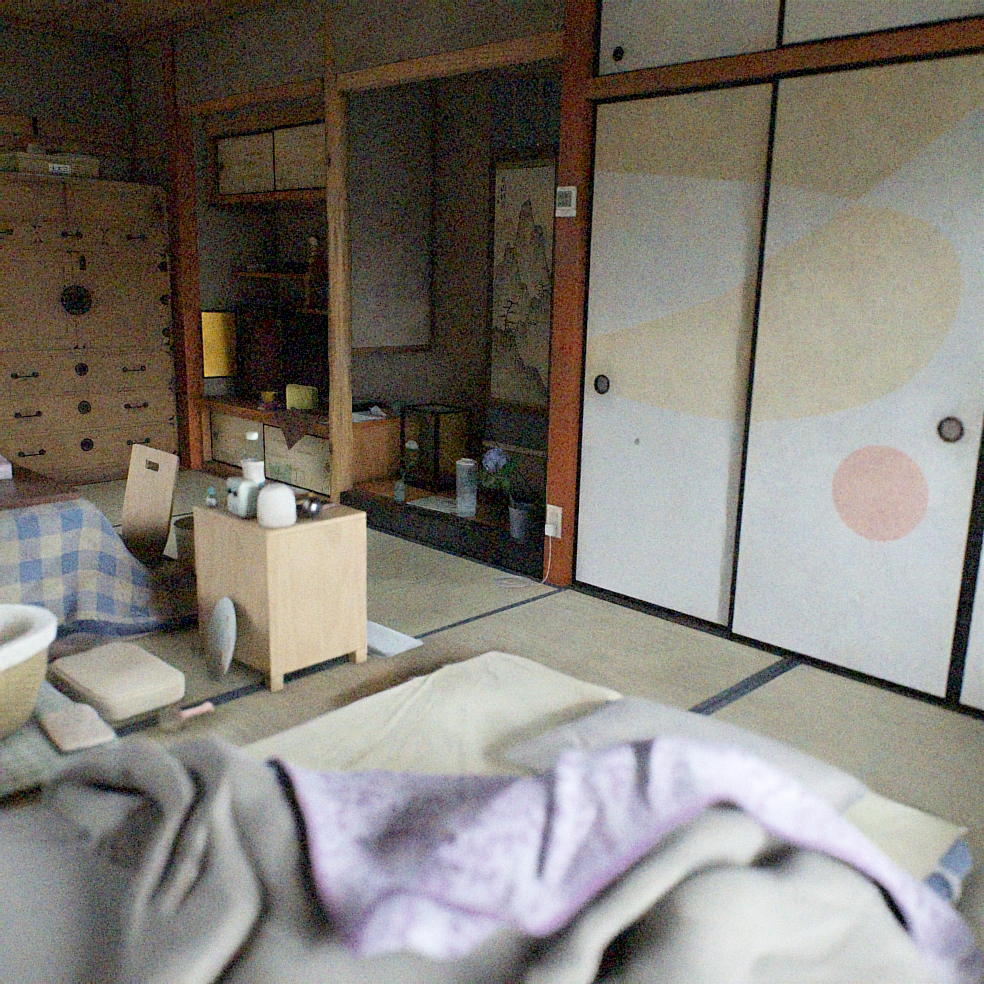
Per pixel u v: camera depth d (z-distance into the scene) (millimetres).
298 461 4992
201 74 4979
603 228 3373
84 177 5049
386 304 4683
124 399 5319
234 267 5608
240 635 2796
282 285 5794
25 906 1526
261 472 2898
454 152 4624
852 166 2702
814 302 2837
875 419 2760
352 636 2895
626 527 3493
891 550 2782
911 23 2540
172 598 3281
